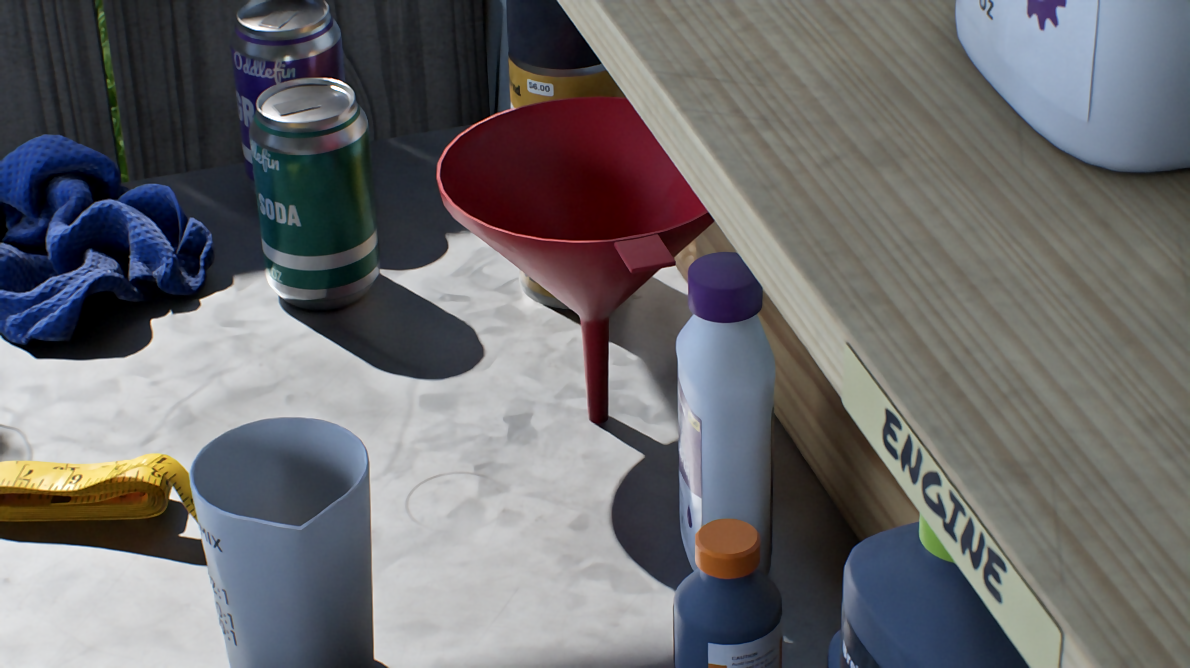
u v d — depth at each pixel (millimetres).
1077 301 561
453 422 1291
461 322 1376
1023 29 623
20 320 1364
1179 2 583
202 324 1382
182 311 1395
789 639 1132
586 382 1275
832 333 560
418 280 1416
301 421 1084
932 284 570
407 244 1452
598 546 1196
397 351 1352
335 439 1081
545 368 1333
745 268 1107
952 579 827
